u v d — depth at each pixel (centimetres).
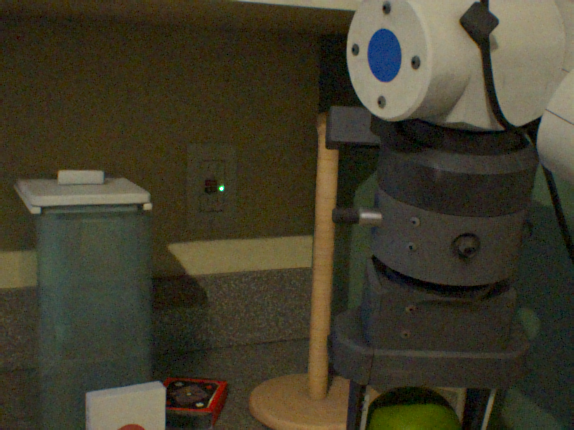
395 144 43.2
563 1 41.5
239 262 108.0
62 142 95.5
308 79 107.5
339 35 102.2
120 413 68.1
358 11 40.3
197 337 105.0
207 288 104.4
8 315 94.3
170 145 101.1
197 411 82.5
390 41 38.6
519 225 43.5
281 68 105.6
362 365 47.3
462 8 38.2
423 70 37.1
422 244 42.9
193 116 101.7
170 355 103.4
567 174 35.9
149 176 100.7
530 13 40.5
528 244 71.1
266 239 109.1
